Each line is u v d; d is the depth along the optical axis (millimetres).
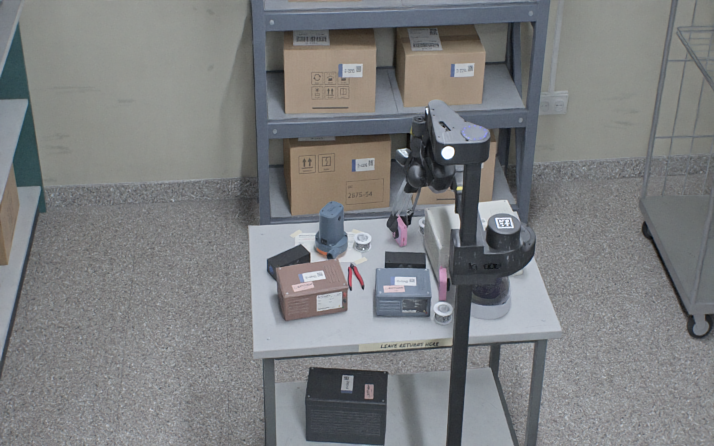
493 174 4686
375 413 3397
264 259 3317
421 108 4513
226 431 3855
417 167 2651
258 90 4308
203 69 4723
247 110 4838
